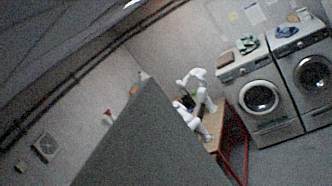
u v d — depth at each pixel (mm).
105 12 1433
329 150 2451
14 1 357
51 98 2352
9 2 342
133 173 729
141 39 3669
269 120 2958
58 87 2403
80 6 830
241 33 3206
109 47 3460
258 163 3072
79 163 2335
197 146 1120
